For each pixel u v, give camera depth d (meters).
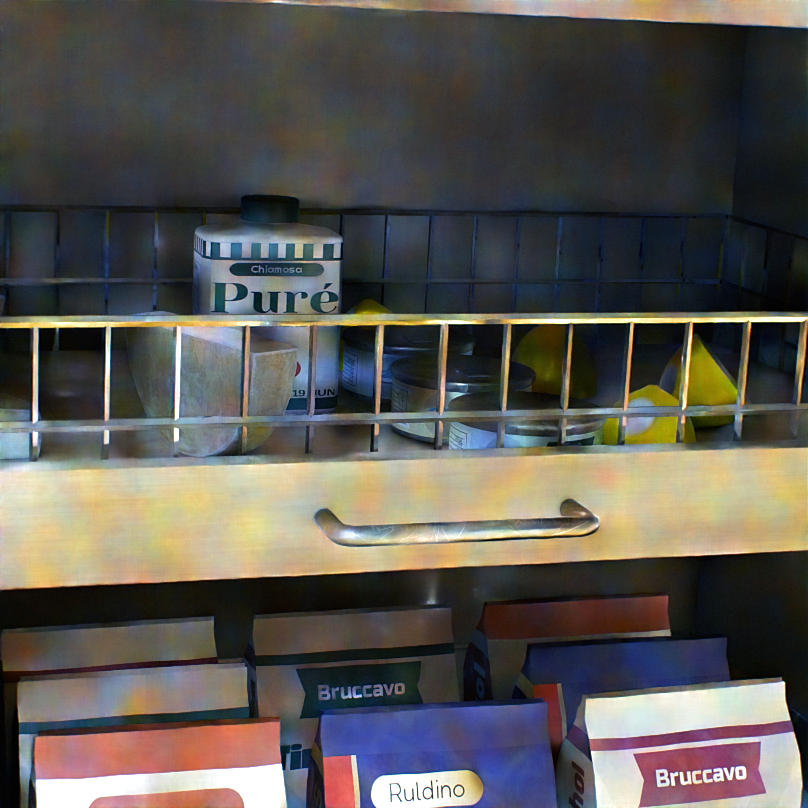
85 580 0.888
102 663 1.129
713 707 1.086
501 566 1.465
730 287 1.462
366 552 0.928
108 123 1.298
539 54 1.382
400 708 1.031
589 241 1.427
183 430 1.032
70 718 1.046
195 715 1.066
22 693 1.043
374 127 1.356
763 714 1.093
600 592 1.497
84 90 1.288
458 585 1.458
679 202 1.442
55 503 0.875
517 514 0.949
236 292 1.124
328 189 1.356
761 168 1.412
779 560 1.398
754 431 1.169
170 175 1.319
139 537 0.891
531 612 1.217
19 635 1.117
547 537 0.917
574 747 1.074
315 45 1.330
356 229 1.369
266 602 1.412
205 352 1.004
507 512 0.947
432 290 1.397
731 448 0.980
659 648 1.159
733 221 1.455
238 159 1.331
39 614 1.361
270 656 1.160
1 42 1.265
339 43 1.335
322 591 1.424
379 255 1.379
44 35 1.272
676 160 1.434
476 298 1.409
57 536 0.879
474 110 1.376
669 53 1.413
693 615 1.528
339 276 1.142
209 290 1.122
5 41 1.265
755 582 1.433
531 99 1.388
